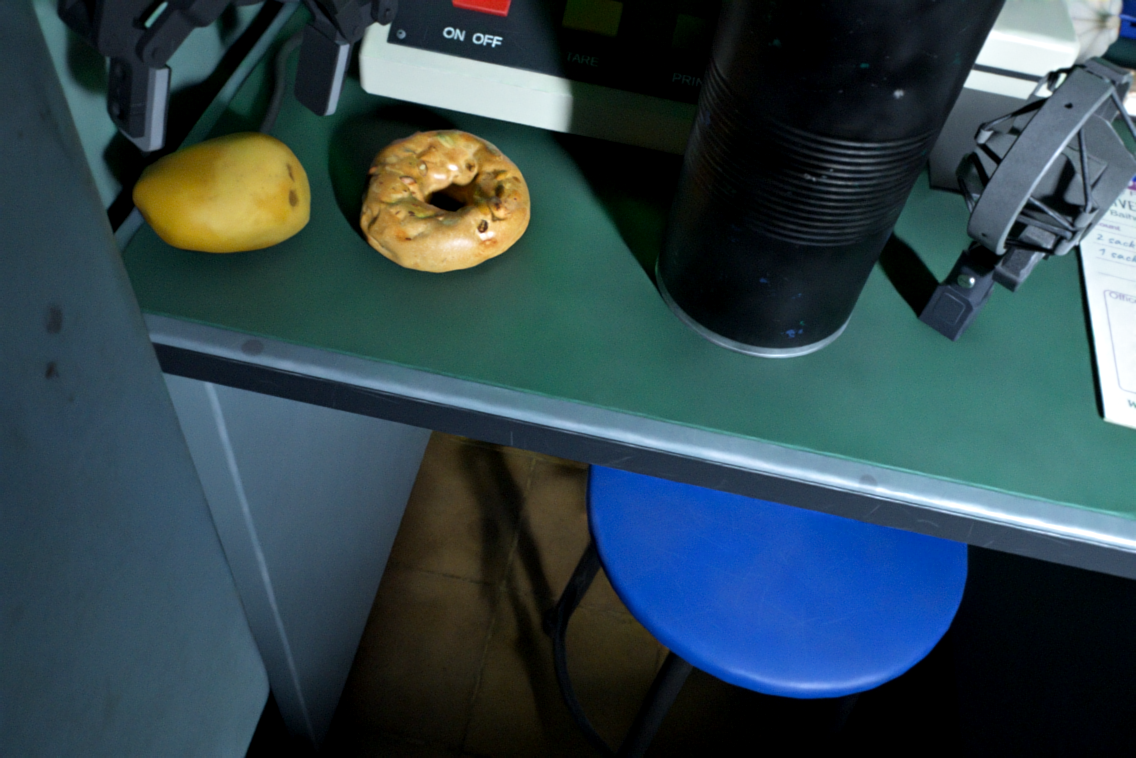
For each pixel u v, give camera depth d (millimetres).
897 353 462
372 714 1054
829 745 910
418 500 1232
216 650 221
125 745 181
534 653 1119
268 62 555
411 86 520
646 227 500
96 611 158
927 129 362
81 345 137
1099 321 488
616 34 510
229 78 547
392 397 422
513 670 1103
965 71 349
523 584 1173
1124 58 667
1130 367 470
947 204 540
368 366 424
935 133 372
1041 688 917
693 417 423
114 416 151
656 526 711
